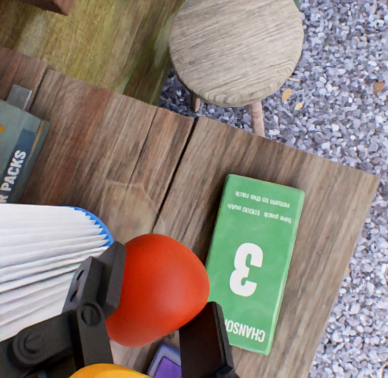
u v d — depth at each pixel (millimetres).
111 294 128
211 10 689
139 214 294
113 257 146
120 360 282
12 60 335
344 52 1101
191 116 1161
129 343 155
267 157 280
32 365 96
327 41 1103
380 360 970
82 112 315
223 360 155
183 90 1165
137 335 149
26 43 528
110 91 313
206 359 161
